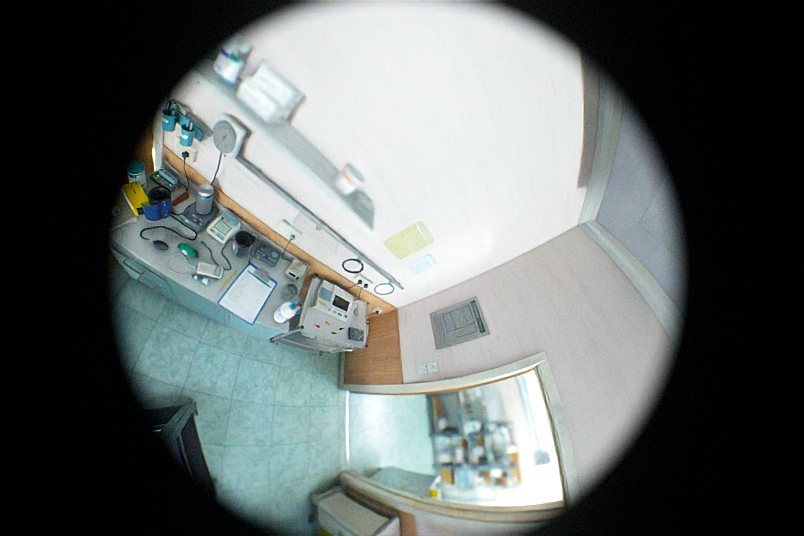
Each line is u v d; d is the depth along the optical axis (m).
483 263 1.203
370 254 1.035
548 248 0.986
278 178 0.553
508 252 1.112
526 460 1.203
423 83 0.326
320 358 1.569
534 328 0.823
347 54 0.218
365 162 0.579
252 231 0.719
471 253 1.098
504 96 0.323
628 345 0.312
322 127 0.428
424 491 0.668
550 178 0.591
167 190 0.223
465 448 2.005
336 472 0.829
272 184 0.540
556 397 0.498
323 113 0.384
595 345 0.480
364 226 0.602
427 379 1.103
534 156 0.513
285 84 0.202
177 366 0.378
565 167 0.513
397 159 0.581
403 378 1.222
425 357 1.224
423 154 0.567
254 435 0.582
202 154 0.307
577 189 0.603
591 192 0.568
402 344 1.427
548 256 0.963
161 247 0.237
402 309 1.659
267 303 0.707
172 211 0.293
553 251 0.945
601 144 0.305
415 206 0.781
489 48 0.179
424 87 0.339
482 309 1.151
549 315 0.788
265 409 0.793
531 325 0.847
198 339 0.600
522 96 0.301
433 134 0.495
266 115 0.248
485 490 1.158
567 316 0.694
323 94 0.324
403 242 0.974
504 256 1.149
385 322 1.691
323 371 1.510
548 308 0.814
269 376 0.995
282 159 0.489
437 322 1.324
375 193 0.706
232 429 0.481
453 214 0.829
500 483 1.054
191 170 0.323
